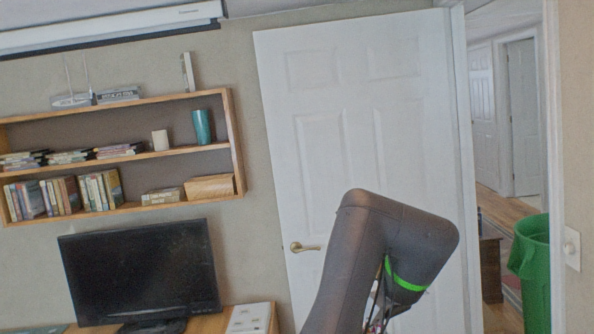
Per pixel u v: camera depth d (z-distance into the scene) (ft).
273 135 6.801
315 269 7.201
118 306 7.171
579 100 3.513
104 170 7.425
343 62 6.630
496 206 17.944
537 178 18.547
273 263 7.710
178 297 7.126
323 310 2.314
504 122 18.316
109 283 7.100
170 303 7.148
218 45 7.055
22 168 6.937
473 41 19.378
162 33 5.608
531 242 7.572
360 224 2.522
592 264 3.607
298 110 6.742
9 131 7.327
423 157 6.933
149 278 7.074
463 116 6.910
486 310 9.183
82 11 5.276
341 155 6.882
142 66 7.131
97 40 5.638
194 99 7.190
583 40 3.359
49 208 7.077
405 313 7.378
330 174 6.931
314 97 6.713
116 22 5.512
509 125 18.335
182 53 6.745
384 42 6.611
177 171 7.411
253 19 6.976
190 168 7.398
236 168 6.830
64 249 7.006
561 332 4.165
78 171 7.435
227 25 6.998
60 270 7.793
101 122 7.279
